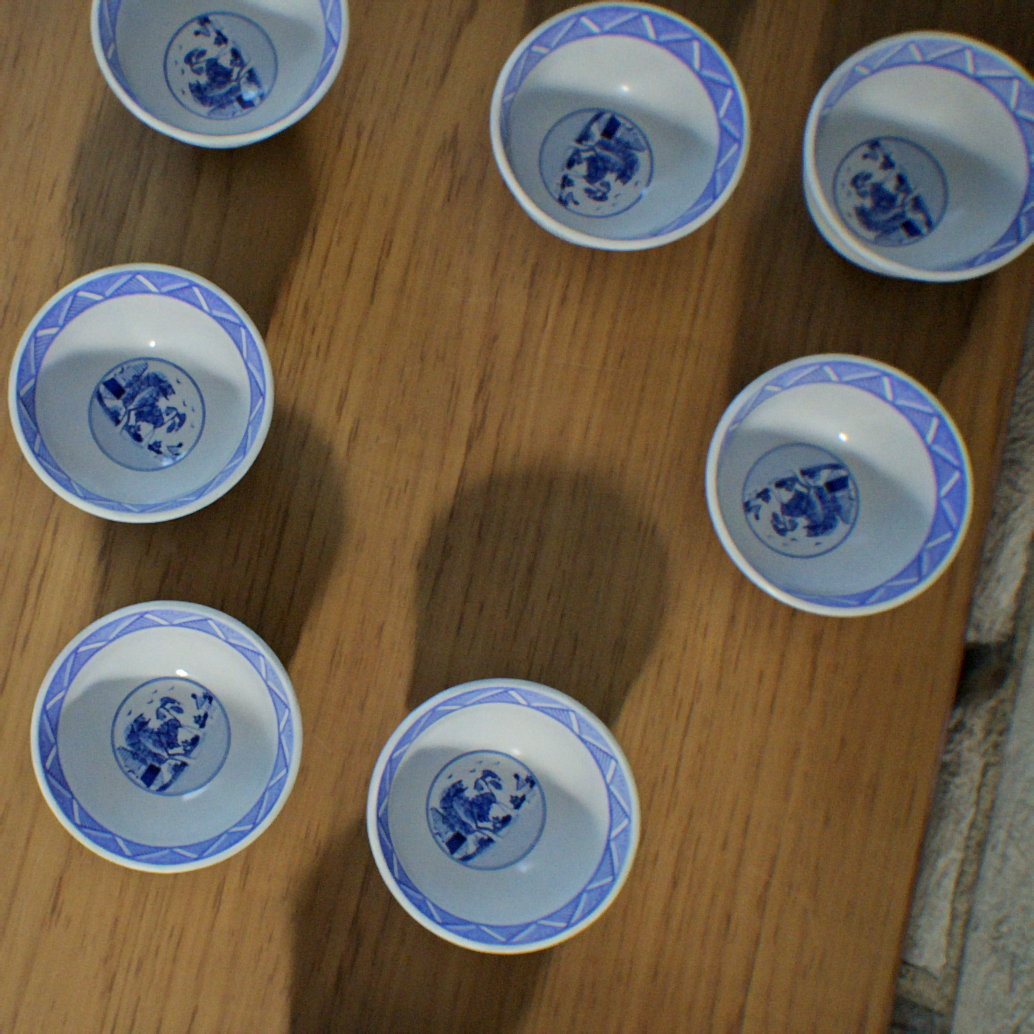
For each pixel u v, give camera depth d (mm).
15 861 504
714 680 511
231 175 529
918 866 505
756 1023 499
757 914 503
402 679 511
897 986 516
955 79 499
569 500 517
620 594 514
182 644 490
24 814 505
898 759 508
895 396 481
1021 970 440
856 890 504
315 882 503
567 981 500
